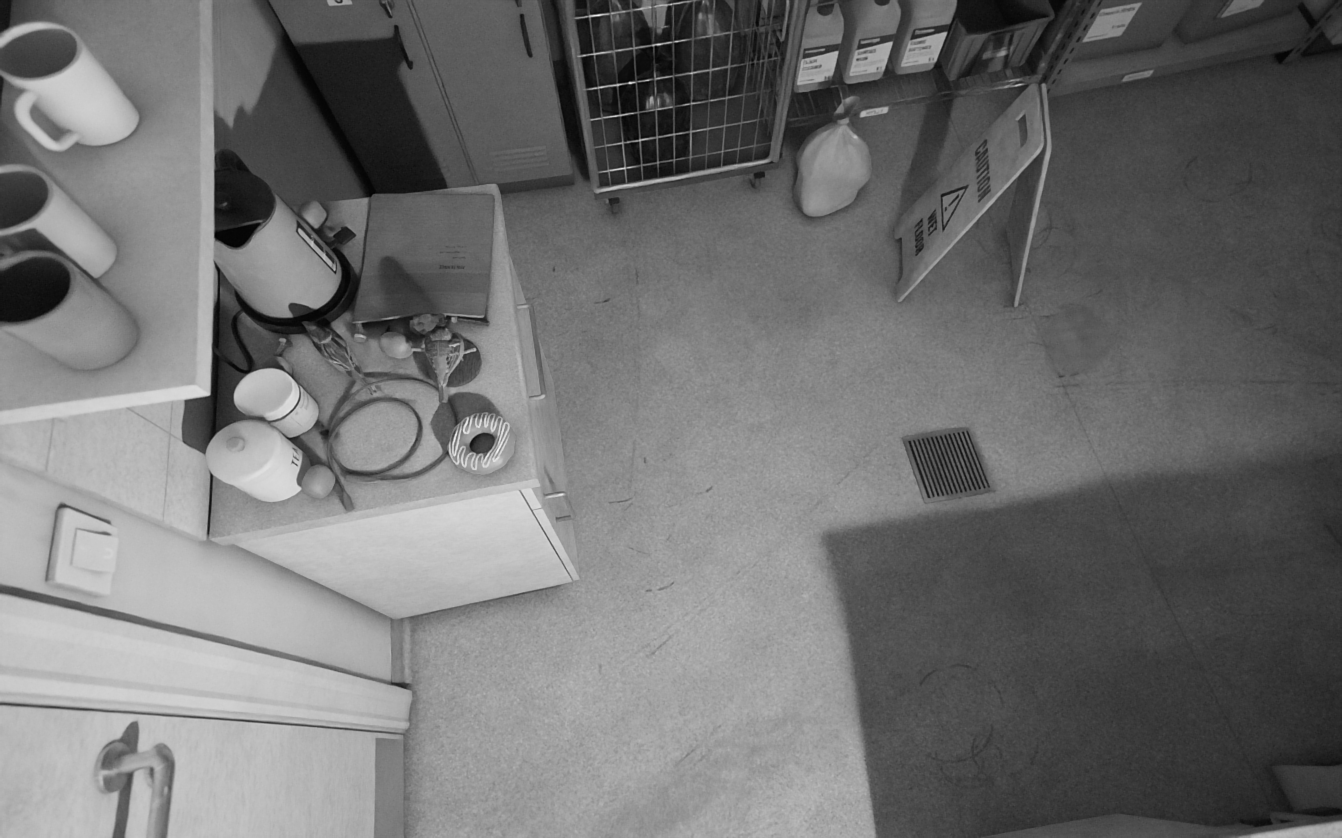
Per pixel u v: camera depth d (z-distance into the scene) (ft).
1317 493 7.257
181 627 3.694
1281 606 6.854
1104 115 8.993
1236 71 9.227
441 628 6.628
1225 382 7.683
